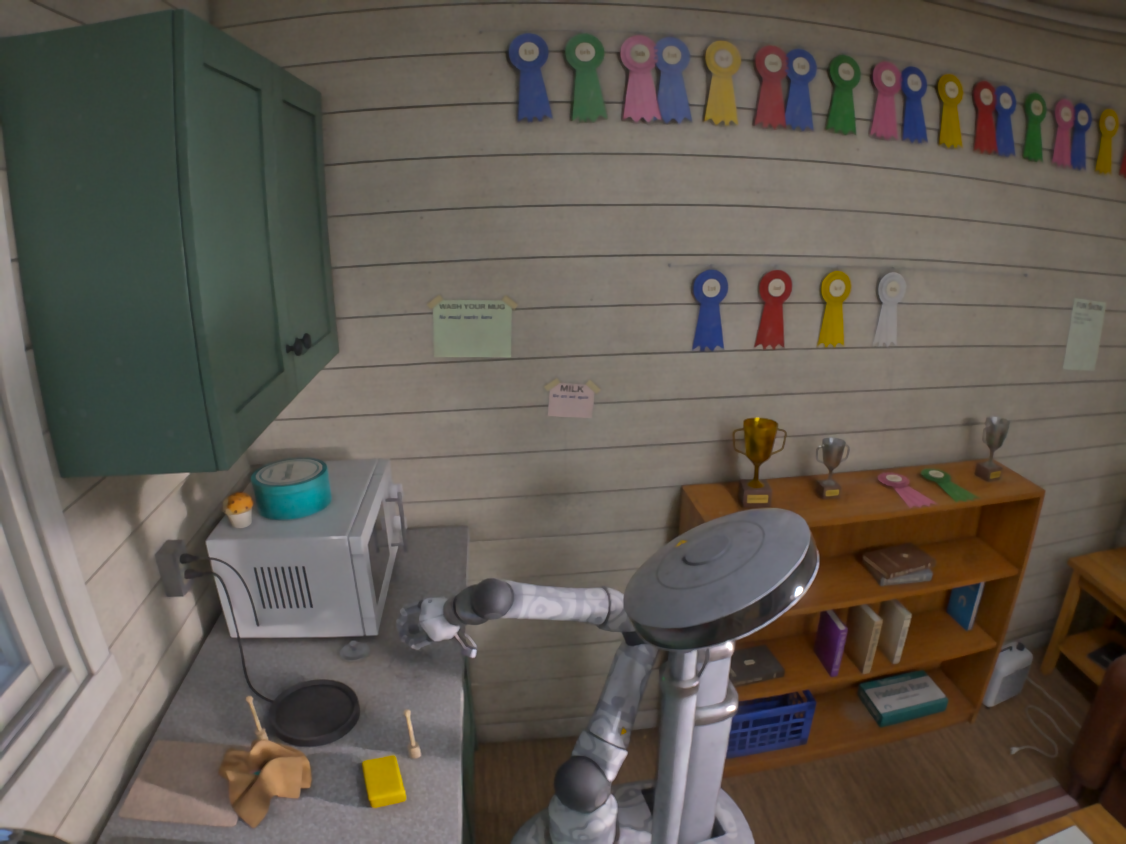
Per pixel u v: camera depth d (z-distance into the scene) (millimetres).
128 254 864
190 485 1482
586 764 1208
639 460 2022
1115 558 2189
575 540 2081
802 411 2031
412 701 1269
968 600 2156
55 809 803
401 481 1963
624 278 1847
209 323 930
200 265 895
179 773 1023
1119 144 1853
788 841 1808
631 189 1772
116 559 1116
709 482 2070
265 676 1320
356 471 1717
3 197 795
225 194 1001
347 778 1063
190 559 1311
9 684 800
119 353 906
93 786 908
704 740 1151
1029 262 1958
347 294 1779
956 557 2089
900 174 1826
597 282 1843
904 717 2147
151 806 940
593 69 1642
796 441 2060
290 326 1348
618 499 2054
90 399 921
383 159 1680
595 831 1185
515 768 2185
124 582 1136
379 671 1356
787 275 1870
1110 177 1890
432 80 1628
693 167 1769
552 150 1720
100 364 907
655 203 1790
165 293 889
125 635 1110
